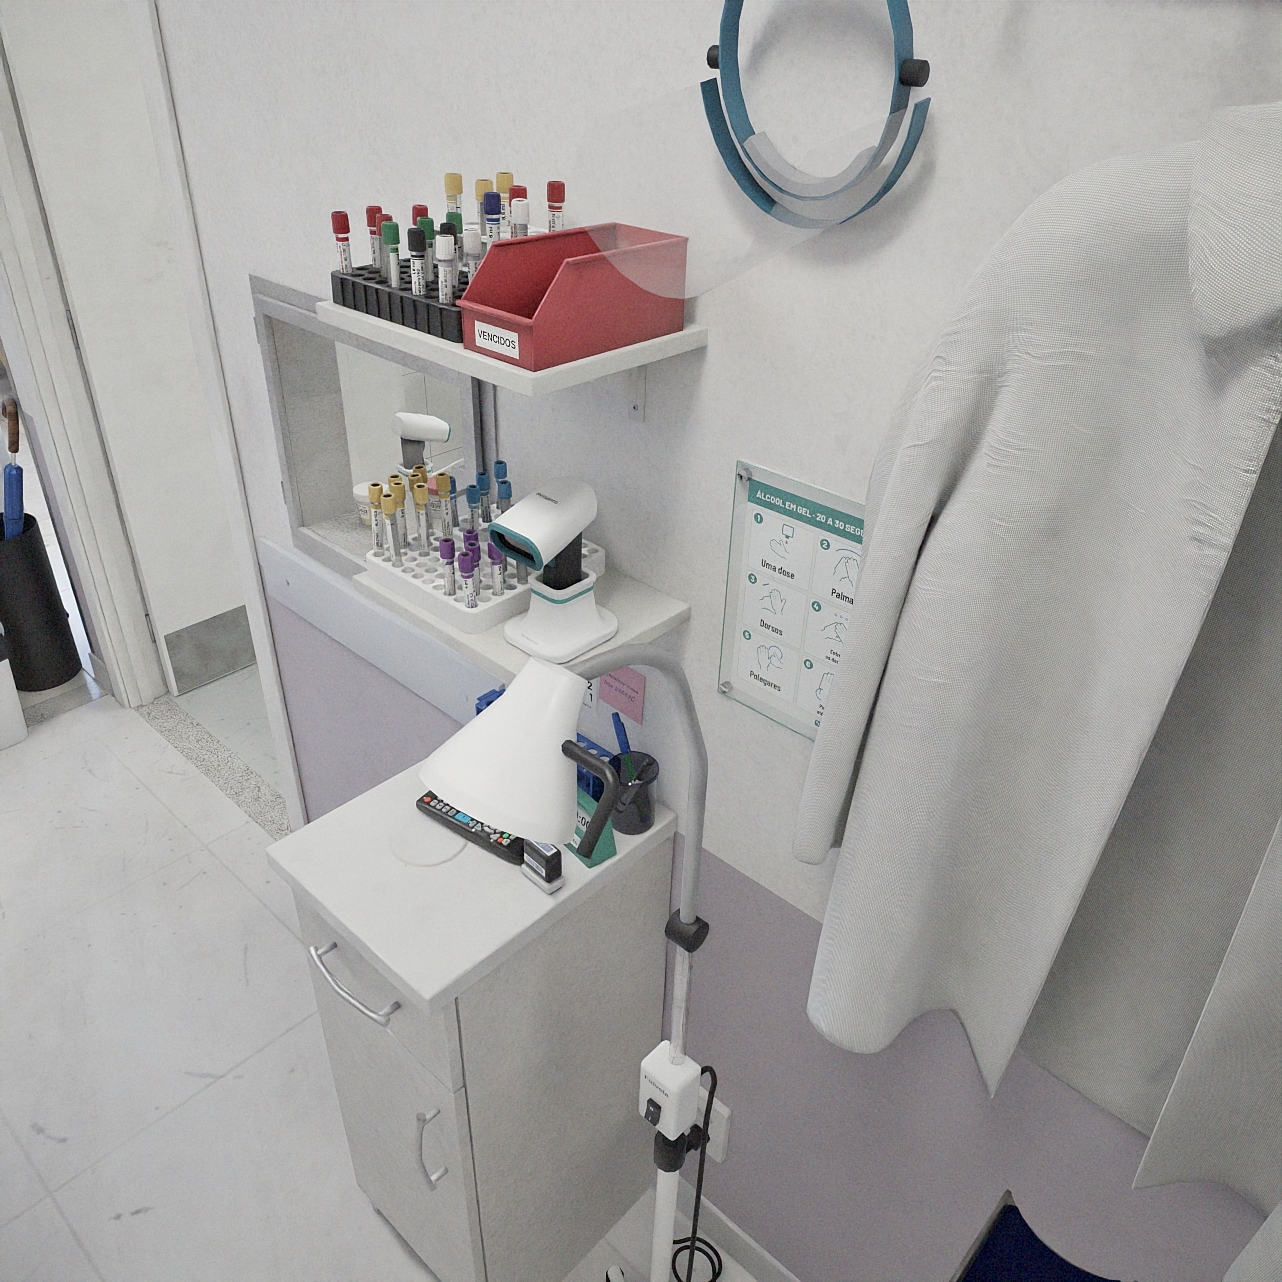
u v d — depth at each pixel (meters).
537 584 1.031
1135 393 0.680
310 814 2.220
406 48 1.117
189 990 2.077
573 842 1.235
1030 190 0.736
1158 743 0.815
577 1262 1.647
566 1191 1.506
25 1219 1.675
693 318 0.990
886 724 0.887
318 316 1.017
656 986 1.465
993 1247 0.898
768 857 1.221
